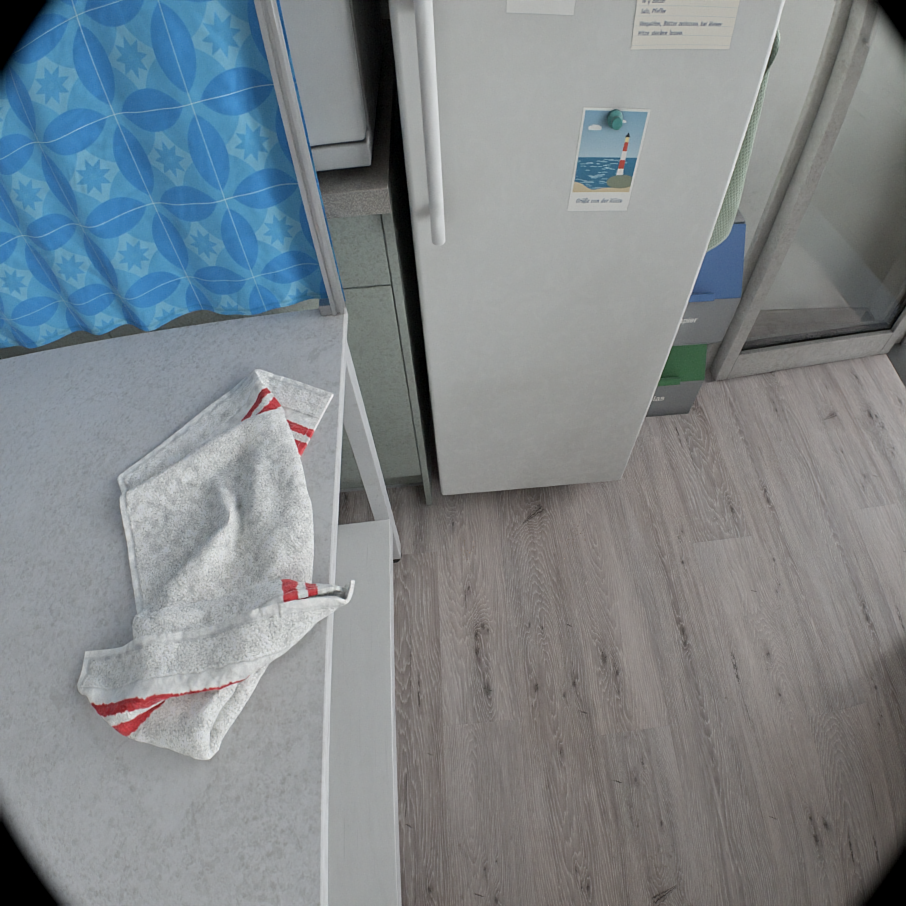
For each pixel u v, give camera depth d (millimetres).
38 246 664
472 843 1071
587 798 1108
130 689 481
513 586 1372
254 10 506
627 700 1213
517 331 987
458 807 1110
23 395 736
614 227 829
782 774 1101
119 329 925
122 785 461
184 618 520
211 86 551
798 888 970
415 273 1355
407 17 584
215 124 584
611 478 1427
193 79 540
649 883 1012
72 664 523
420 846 1070
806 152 1123
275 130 610
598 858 1044
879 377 1706
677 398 1582
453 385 1090
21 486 647
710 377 1722
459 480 1377
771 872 997
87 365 761
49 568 583
